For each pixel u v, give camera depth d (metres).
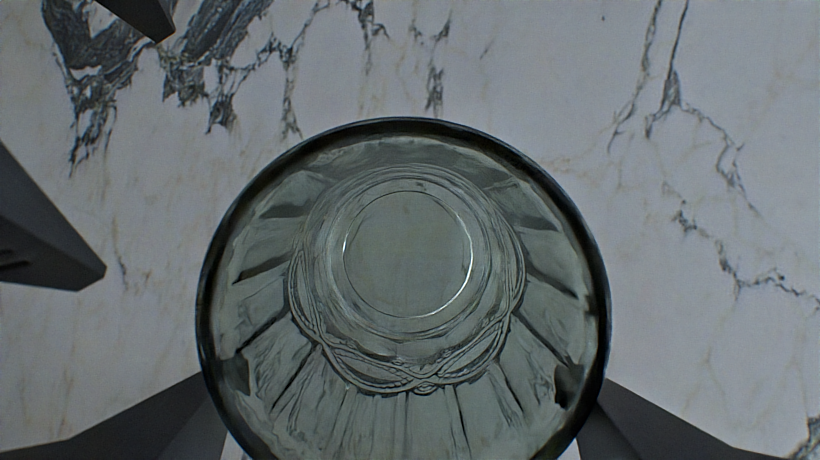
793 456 0.292
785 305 0.308
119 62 0.381
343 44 0.367
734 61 0.338
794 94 0.331
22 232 0.080
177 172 0.360
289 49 0.370
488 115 0.347
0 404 0.341
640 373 0.308
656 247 0.321
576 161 0.336
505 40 0.356
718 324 0.309
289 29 0.373
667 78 0.340
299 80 0.364
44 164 0.371
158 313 0.343
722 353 0.306
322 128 0.356
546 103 0.345
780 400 0.298
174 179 0.359
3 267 0.086
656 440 0.099
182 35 0.380
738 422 0.298
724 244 0.317
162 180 0.360
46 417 0.337
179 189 0.358
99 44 0.386
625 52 0.346
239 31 0.376
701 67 0.340
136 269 0.350
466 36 0.359
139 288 0.347
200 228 0.351
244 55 0.372
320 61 0.366
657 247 0.321
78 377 0.340
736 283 0.313
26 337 0.348
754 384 0.301
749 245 0.316
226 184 0.355
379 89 0.358
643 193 0.328
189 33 0.380
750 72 0.336
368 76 0.360
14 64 0.390
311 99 0.361
